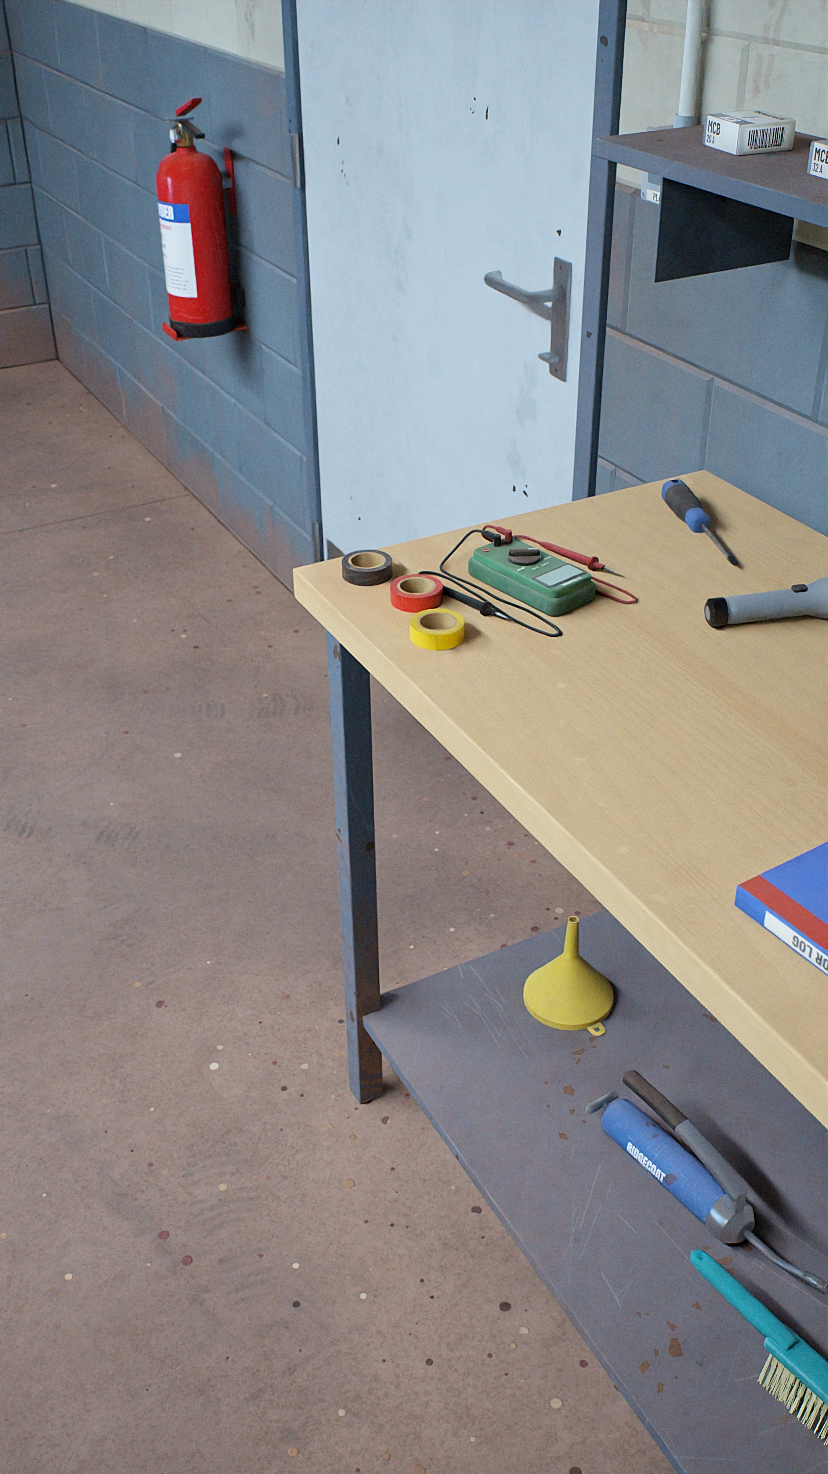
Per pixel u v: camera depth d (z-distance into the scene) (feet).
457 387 8.179
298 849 8.703
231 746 9.670
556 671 4.817
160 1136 6.829
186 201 10.055
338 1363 5.821
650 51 5.900
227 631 11.026
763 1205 5.742
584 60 6.324
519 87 6.826
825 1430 4.904
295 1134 6.830
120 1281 6.158
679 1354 5.194
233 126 10.053
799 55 5.189
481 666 4.850
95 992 7.668
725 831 4.056
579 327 6.919
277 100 9.288
